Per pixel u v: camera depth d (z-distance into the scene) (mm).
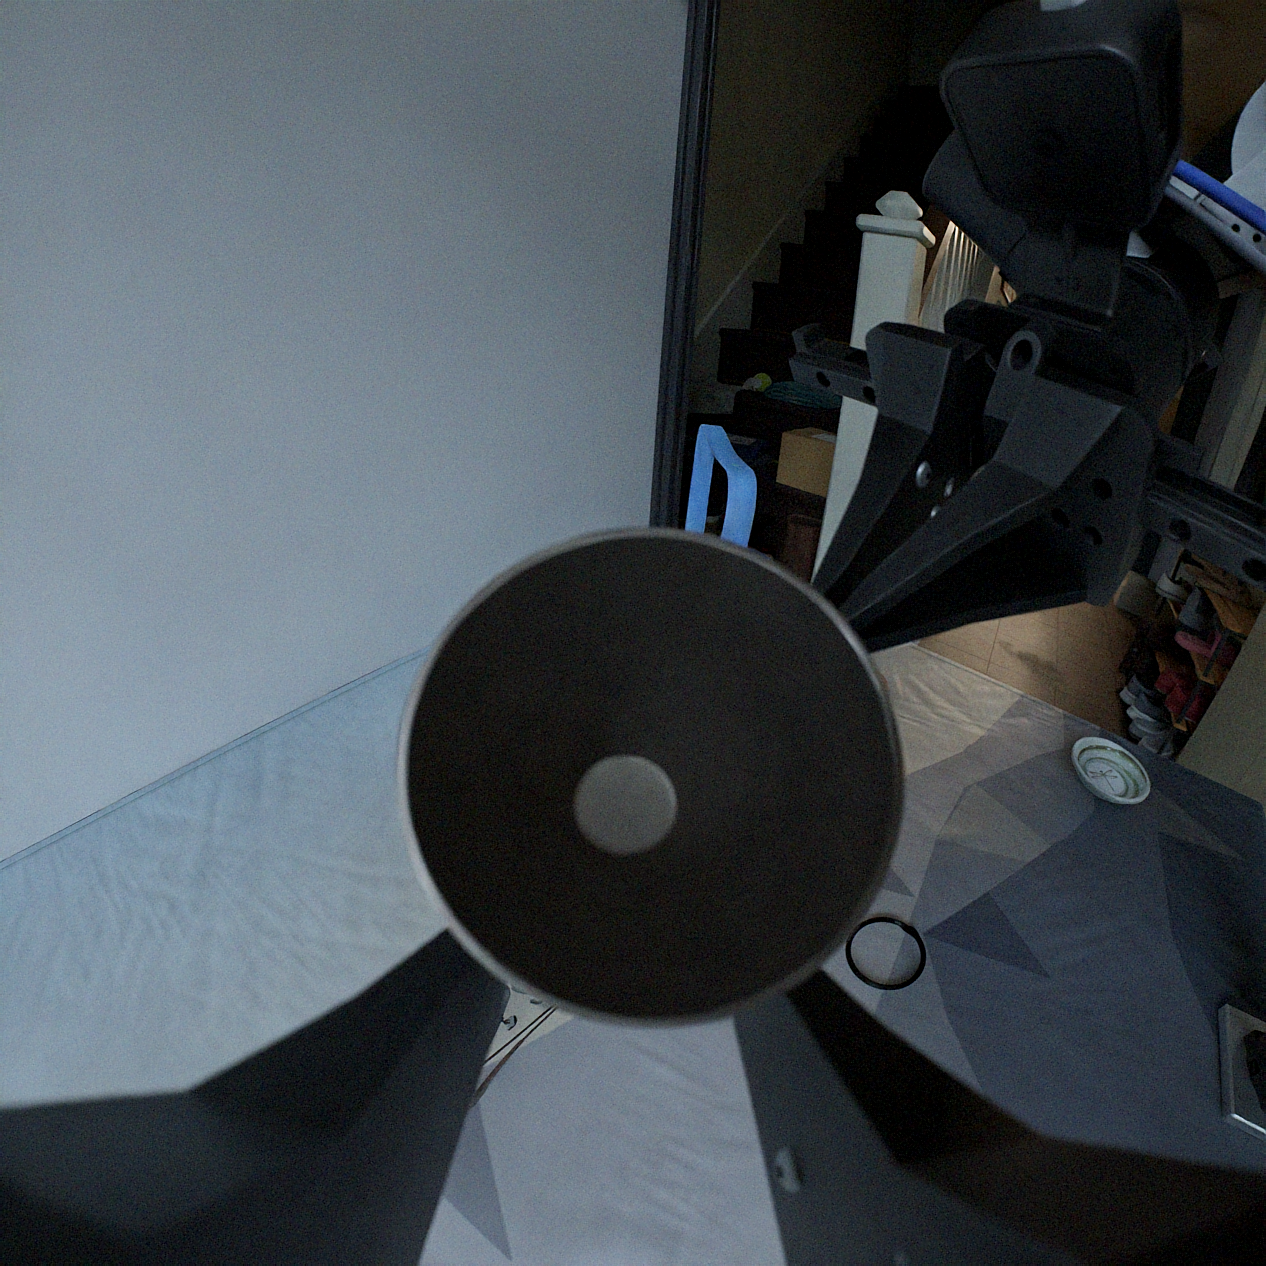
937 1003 297
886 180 2229
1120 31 56
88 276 230
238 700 441
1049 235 110
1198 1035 242
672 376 720
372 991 55
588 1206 196
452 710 75
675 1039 283
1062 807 444
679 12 465
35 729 289
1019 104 80
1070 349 112
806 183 2120
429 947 67
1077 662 2117
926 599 126
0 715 264
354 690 531
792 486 1646
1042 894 365
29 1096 167
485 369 529
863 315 915
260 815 383
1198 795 445
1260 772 862
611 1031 285
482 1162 209
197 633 391
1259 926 304
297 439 408
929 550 111
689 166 574
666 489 797
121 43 179
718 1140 230
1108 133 72
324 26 255
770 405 1773
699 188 598
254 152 273
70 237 211
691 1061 271
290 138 286
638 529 80
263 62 242
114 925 269
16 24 140
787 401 1773
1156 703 1661
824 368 176
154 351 286
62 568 282
